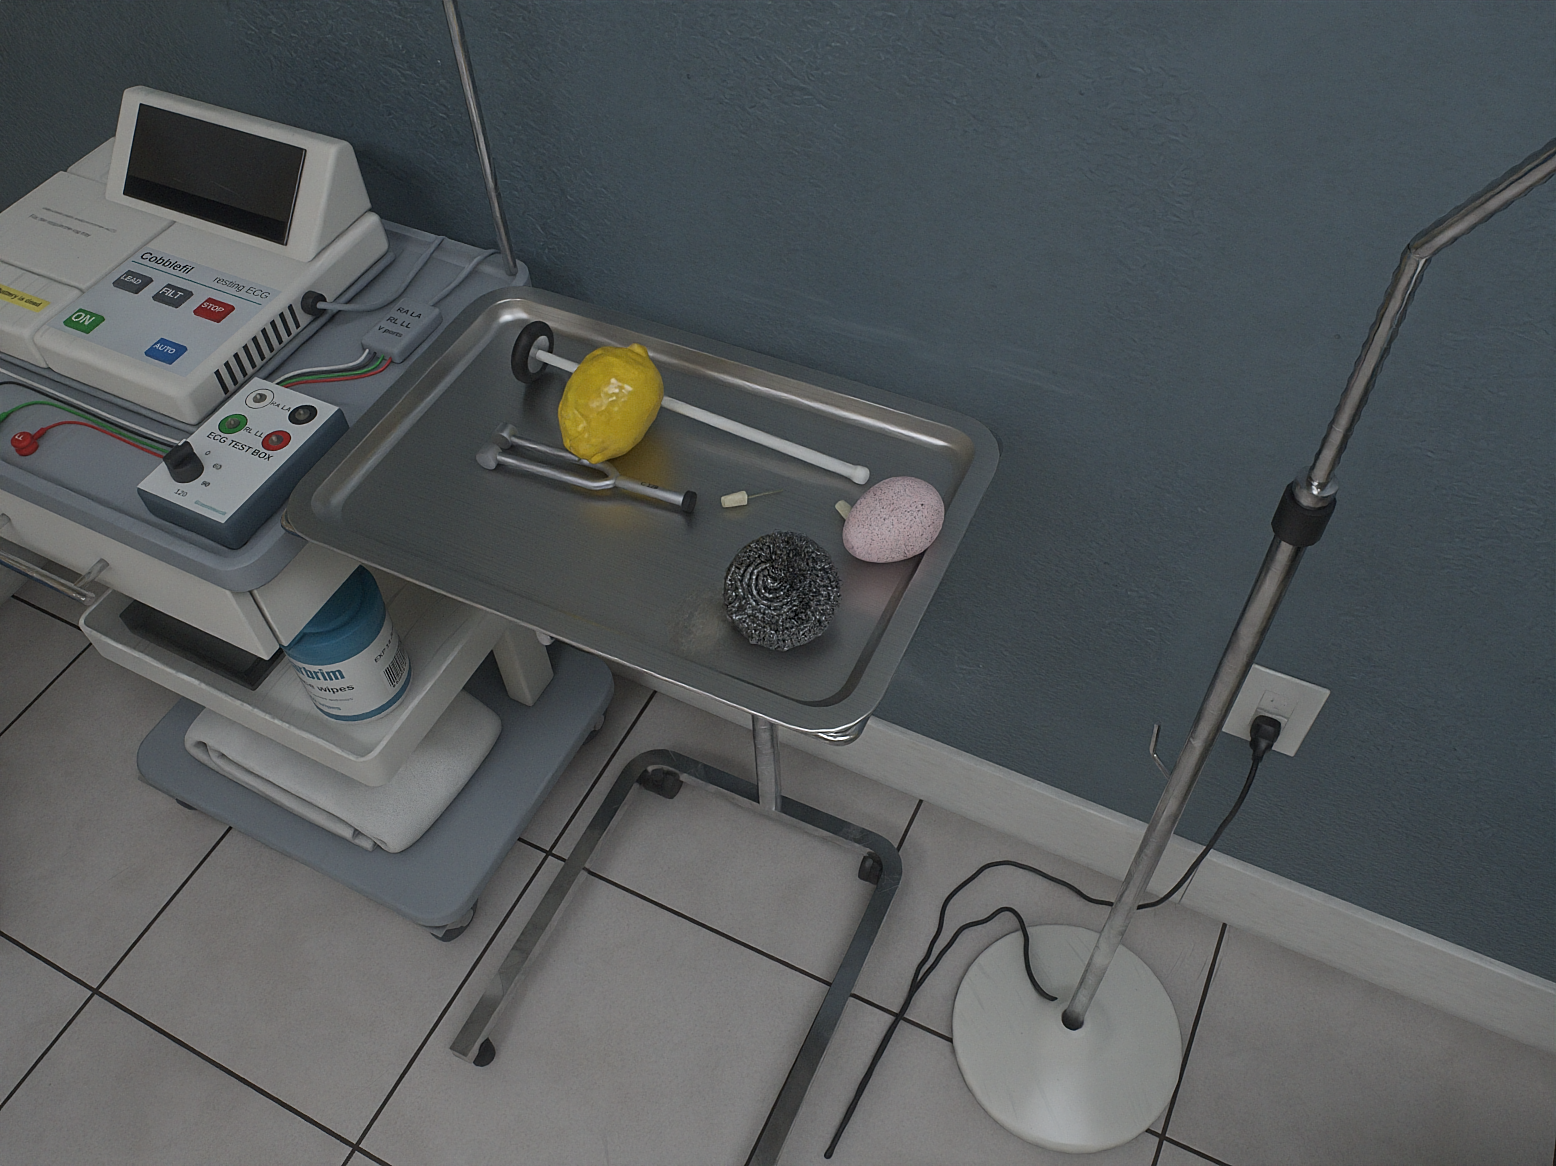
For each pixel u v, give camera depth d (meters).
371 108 1.251
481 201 1.278
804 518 0.948
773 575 0.879
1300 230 0.901
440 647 1.470
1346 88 0.814
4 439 1.089
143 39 1.332
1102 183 0.947
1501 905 1.355
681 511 0.956
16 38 1.434
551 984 1.586
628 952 1.611
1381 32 0.779
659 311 1.278
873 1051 1.524
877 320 1.153
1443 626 1.109
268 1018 1.564
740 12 0.981
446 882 1.532
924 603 0.872
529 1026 1.553
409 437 1.014
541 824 1.730
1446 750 1.220
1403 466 1.007
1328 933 1.524
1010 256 1.034
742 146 1.077
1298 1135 1.448
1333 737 1.282
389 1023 1.558
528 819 1.605
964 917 1.630
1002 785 1.617
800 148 1.051
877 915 1.557
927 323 1.128
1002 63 0.913
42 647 1.943
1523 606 1.052
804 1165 1.443
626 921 1.638
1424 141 0.816
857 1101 1.471
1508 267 0.850
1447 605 1.089
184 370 1.046
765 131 1.054
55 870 1.699
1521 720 1.146
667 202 1.164
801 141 1.045
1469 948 1.439
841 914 1.637
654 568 0.921
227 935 1.636
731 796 1.680
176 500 0.987
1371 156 0.839
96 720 1.854
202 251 1.152
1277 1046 1.514
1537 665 1.091
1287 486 0.768
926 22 0.916
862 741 1.698
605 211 1.209
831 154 1.041
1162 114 0.886
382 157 1.298
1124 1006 1.516
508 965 1.526
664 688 1.849
